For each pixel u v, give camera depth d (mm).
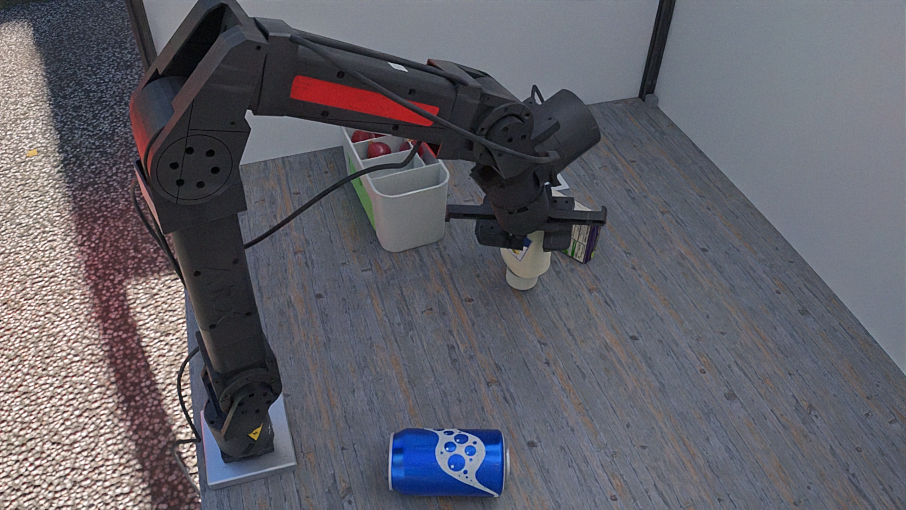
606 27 1064
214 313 506
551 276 865
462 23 978
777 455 678
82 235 1934
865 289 795
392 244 878
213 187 414
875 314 785
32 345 1627
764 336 797
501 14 988
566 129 584
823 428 701
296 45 397
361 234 915
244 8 854
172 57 406
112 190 2090
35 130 2347
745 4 892
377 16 927
